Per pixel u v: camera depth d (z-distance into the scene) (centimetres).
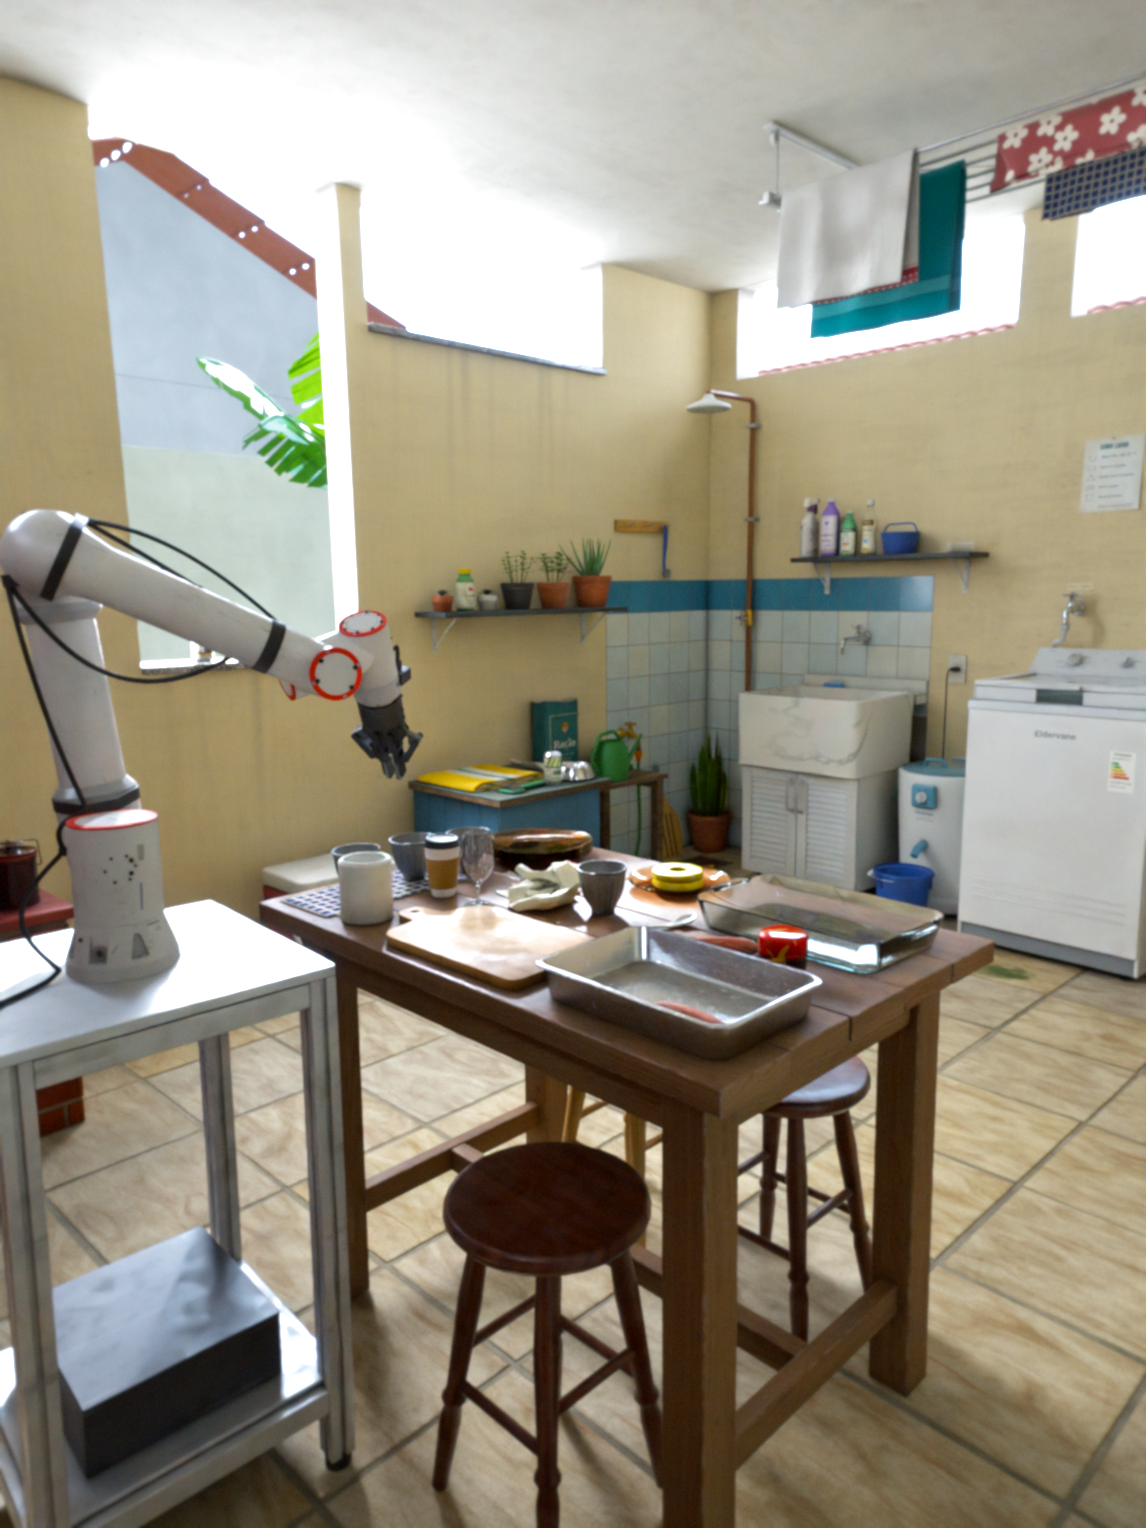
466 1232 142.8
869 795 430.3
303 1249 215.2
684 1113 128.9
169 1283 166.7
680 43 272.5
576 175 356.4
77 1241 220.3
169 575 146.6
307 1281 205.4
